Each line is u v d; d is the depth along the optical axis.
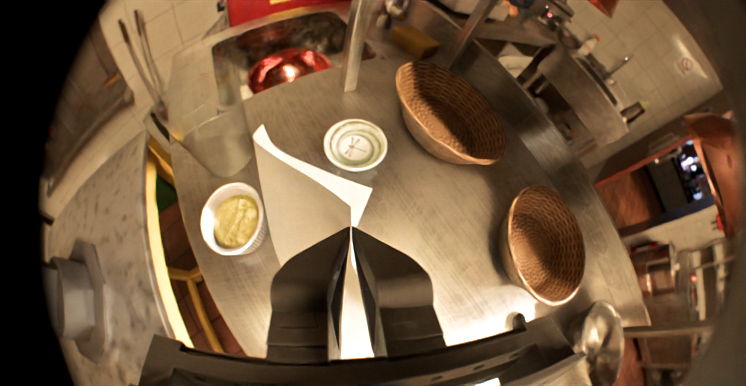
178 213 0.775
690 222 1.355
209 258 0.206
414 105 0.398
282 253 0.203
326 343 0.055
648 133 1.426
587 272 0.465
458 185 0.385
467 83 0.389
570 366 0.056
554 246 0.422
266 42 0.386
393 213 0.326
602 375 0.360
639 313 0.429
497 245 0.374
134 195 0.142
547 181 0.493
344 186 0.305
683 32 0.592
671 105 1.093
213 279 0.202
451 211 0.364
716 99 0.597
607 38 1.223
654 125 1.335
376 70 0.400
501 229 0.362
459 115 0.431
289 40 0.434
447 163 0.390
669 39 0.752
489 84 0.476
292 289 0.060
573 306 0.415
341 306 0.100
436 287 0.317
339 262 0.087
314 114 0.322
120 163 0.126
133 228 0.135
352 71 0.318
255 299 0.221
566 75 1.336
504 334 0.074
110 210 0.108
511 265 0.317
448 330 0.304
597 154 1.996
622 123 1.198
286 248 0.199
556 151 0.447
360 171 0.325
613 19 1.051
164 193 0.656
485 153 0.383
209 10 0.347
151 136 0.179
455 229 0.357
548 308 0.385
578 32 1.393
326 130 0.322
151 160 0.183
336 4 0.440
